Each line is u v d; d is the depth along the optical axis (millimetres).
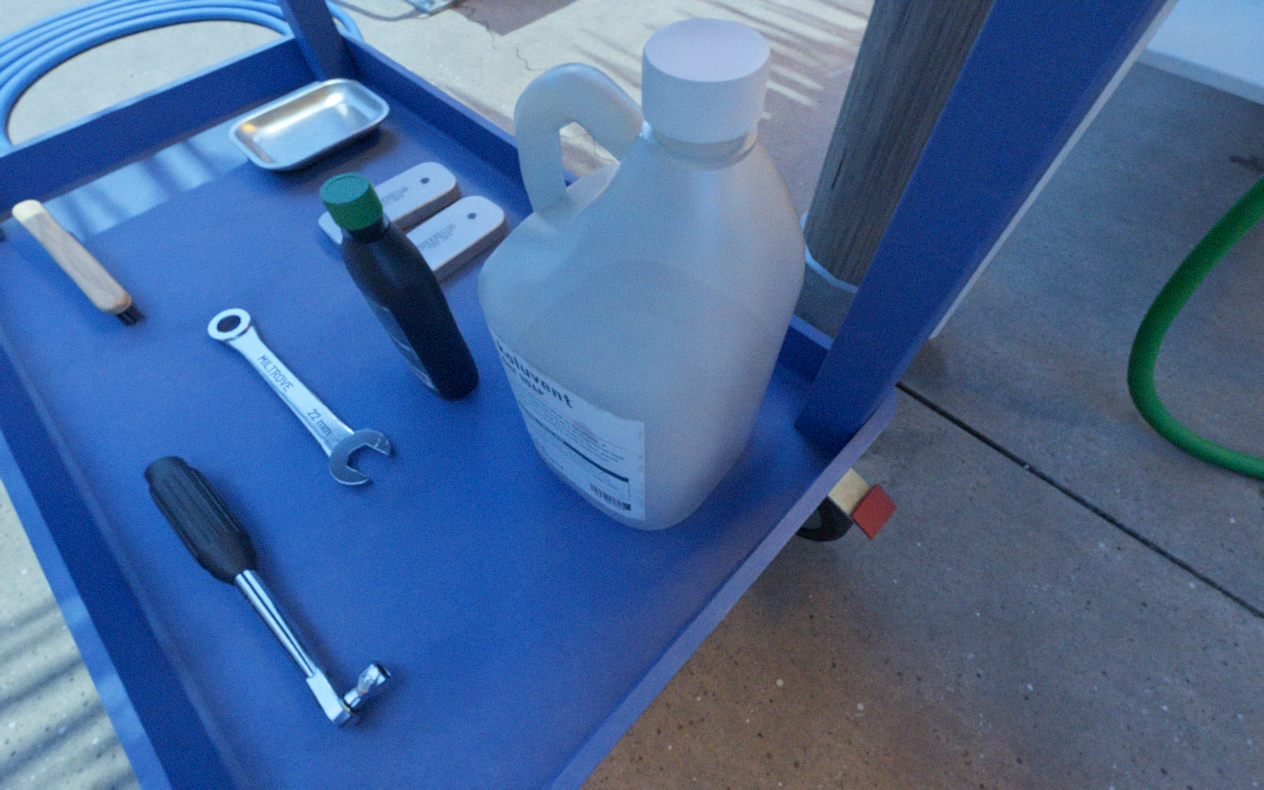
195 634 378
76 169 629
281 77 718
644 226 214
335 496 429
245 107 708
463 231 557
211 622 382
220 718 351
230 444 455
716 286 221
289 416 468
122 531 417
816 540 534
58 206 617
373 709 352
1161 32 588
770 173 218
